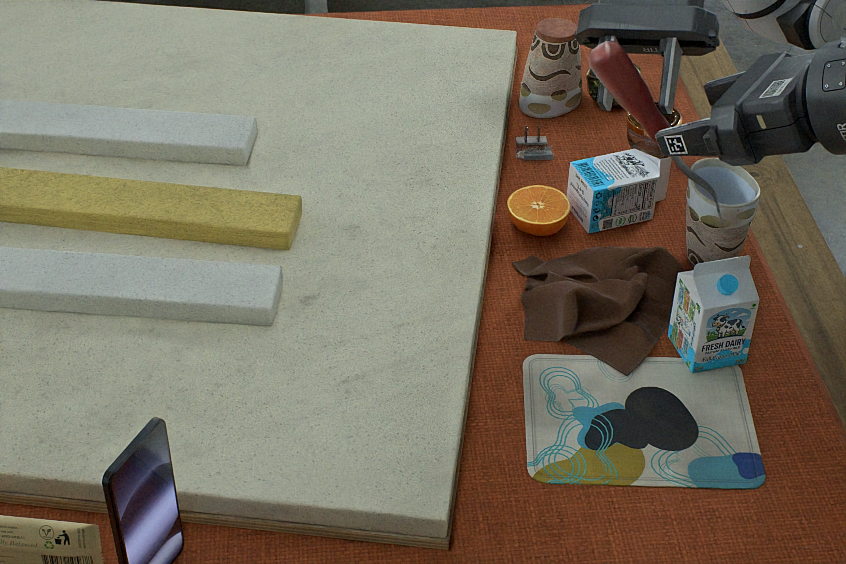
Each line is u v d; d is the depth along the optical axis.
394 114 1.631
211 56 1.732
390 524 1.153
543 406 1.298
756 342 1.375
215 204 1.444
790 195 1.634
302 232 1.447
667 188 1.582
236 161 1.538
